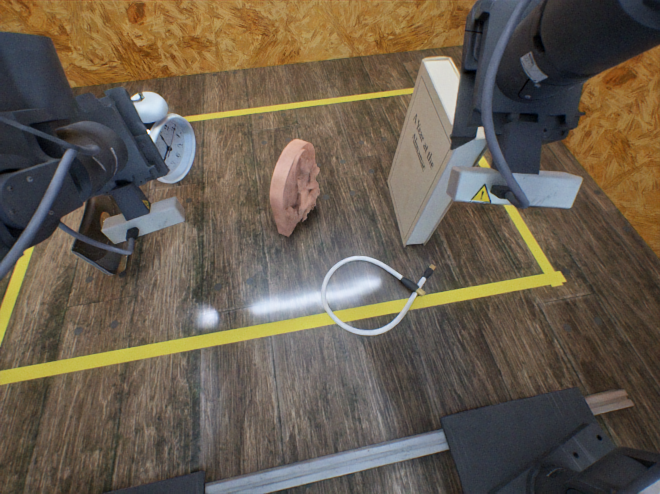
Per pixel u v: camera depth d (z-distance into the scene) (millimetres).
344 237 530
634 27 124
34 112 198
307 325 453
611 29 130
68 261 507
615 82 529
